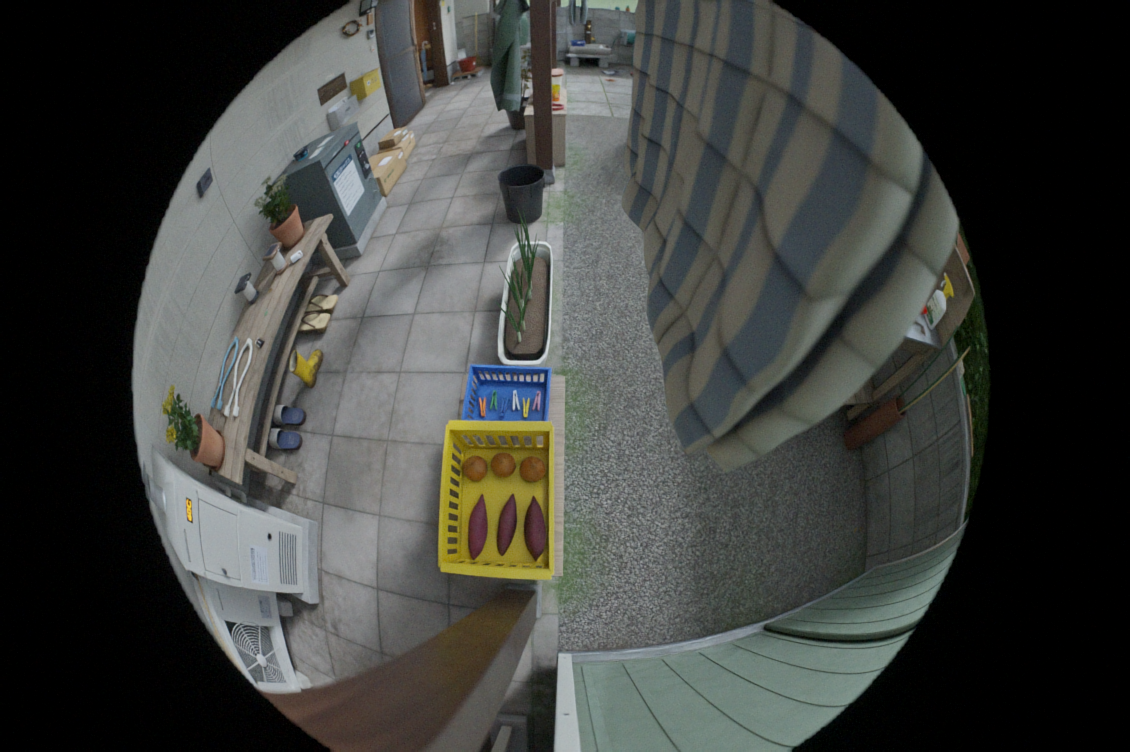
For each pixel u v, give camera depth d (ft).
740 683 1.586
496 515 3.251
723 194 1.091
